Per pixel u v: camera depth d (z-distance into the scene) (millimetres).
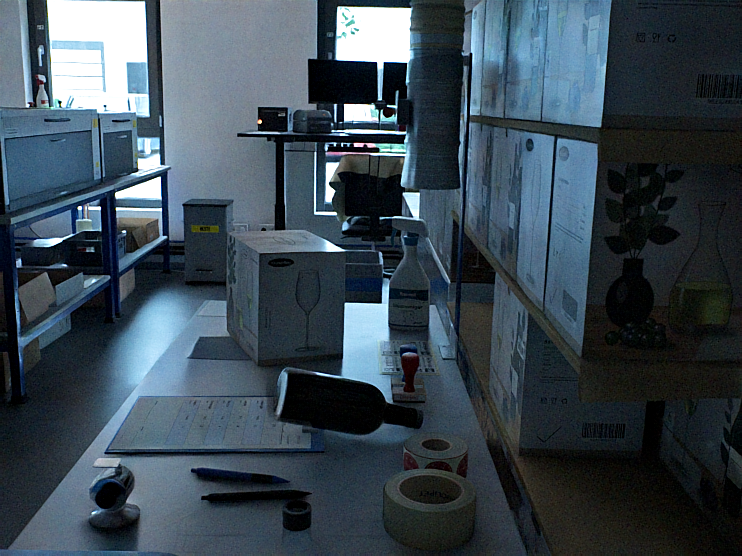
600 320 815
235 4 6028
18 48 6079
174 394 1393
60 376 3922
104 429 1239
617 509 995
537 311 1013
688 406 1042
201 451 1163
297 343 1560
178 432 1226
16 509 2652
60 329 4565
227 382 1458
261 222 6385
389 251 6403
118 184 4860
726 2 752
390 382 1479
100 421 3389
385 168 5503
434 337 1773
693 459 1024
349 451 1181
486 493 1063
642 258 802
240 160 6278
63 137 4052
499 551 925
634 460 1135
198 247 5855
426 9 1469
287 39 6087
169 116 6200
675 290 810
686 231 797
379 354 1639
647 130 760
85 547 913
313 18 6056
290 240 1646
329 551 917
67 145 4109
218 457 1151
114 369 4042
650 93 769
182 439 1201
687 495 1036
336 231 6407
